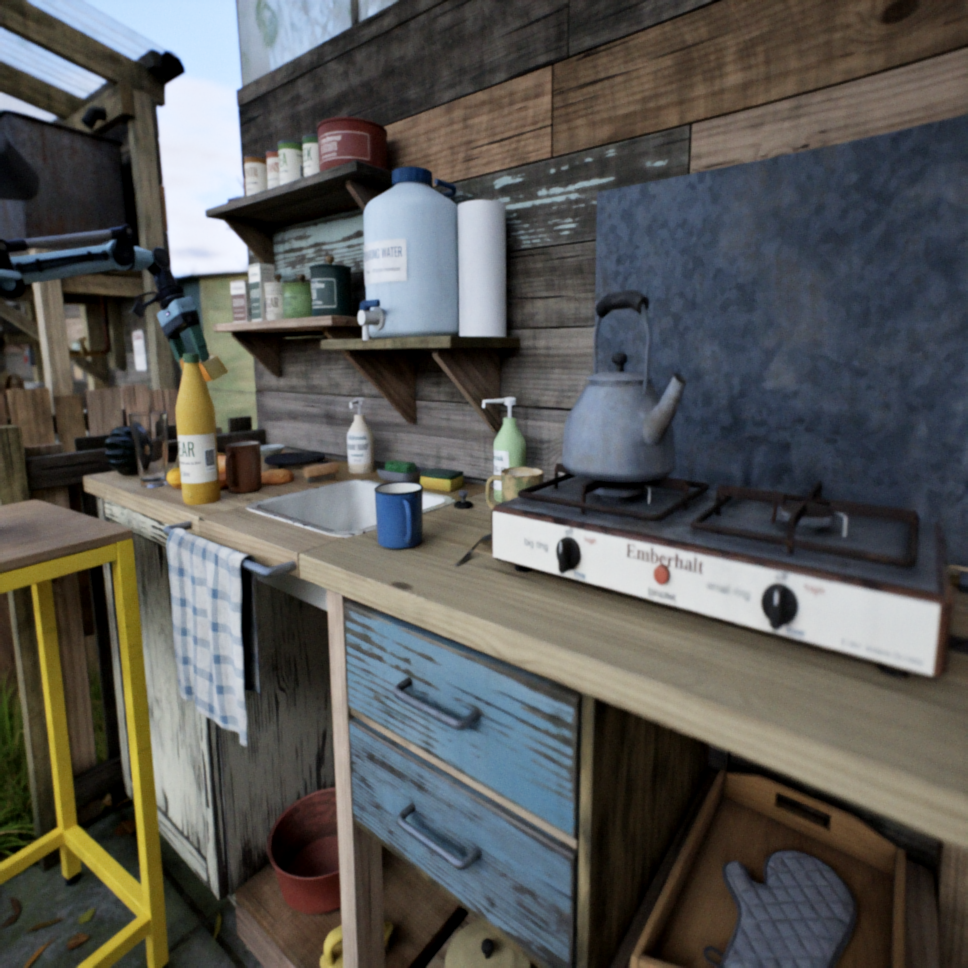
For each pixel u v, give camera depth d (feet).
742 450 3.440
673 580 2.287
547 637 2.220
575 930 2.400
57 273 4.153
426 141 4.737
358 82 5.151
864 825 3.014
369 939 3.521
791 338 3.207
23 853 4.918
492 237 4.066
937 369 2.829
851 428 3.077
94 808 5.752
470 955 3.666
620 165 3.730
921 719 1.714
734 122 3.282
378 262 4.101
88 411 7.669
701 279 3.475
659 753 2.903
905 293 2.872
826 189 3.027
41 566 3.558
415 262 4.043
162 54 7.929
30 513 4.403
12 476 4.913
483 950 3.616
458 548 3.233
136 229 8.832
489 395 4.429
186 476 4.177
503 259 4.160
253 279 5.890
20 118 7.273
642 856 2.821
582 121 3.861
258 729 4.731
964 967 2.856
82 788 5.562
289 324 5.170
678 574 2.271
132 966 4.529
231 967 4.484
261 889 4.677
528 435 4.431
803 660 2.034
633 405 2.664
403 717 2.914
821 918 2.618
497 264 4.113
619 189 3.733
